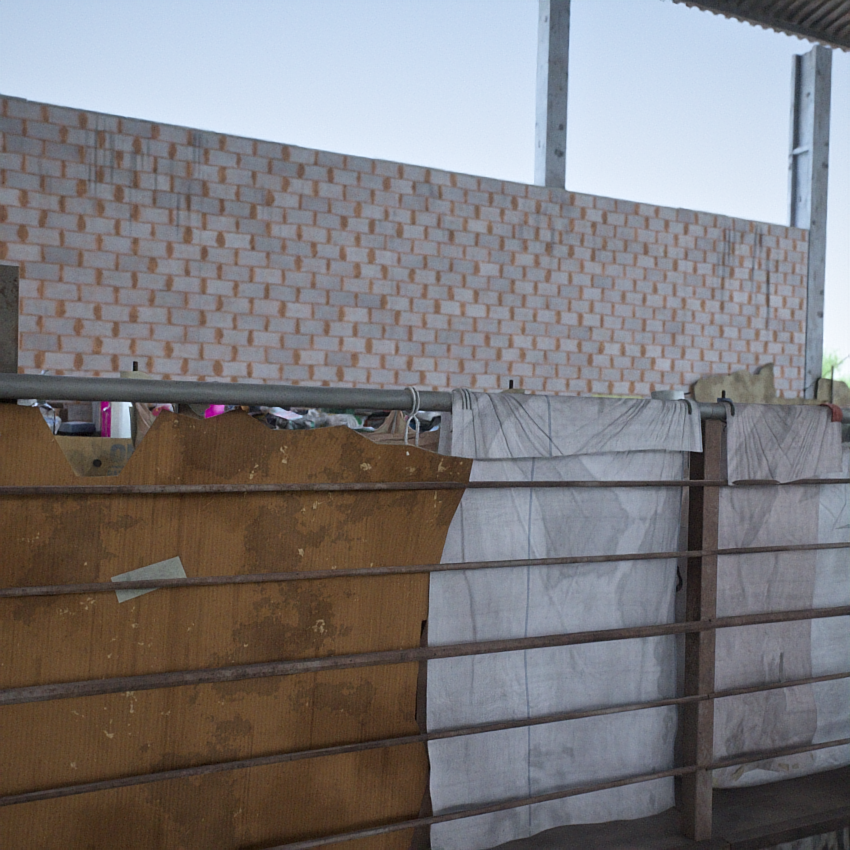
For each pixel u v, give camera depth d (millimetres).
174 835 1511
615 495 1899
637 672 1919
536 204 10565
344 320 9522
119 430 2950
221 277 8936
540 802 1752
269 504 1574
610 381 11088
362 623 1655
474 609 1750
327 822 1633
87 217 8376
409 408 1630
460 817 1671
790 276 12420
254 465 1561
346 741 1647
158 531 1492
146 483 1483
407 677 1699
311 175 9333
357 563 1648
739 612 2075
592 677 1876
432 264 9973
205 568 1527
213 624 1534
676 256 11518
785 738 2119
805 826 2035
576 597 1869
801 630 2174
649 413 1862
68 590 1364
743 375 11982
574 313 10832
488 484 1686
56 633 1424
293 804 1603
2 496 1387
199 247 8836
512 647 1709
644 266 11292
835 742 2116
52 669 1423
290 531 1591
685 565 2251
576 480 1857
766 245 12210
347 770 1649
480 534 1749
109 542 1458
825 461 2094
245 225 9035
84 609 1442
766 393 12174
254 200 9071
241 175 9009
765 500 2076
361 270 9598
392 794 1690
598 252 10974
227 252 8959
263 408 9148
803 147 12722
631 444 1833
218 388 1470
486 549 1754
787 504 2112
